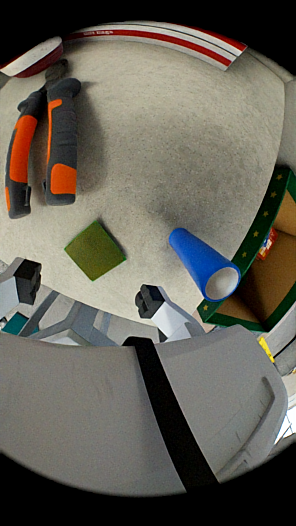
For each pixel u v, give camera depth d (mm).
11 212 66
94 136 73
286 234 538
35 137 66
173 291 129
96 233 100
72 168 65
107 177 88
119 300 133
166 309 78
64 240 107
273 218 243
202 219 100
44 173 82
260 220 288
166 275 121
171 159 82
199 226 103
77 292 130
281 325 1691
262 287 634
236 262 345
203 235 106
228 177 85
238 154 75
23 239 105
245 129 63
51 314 1347
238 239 107
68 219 100
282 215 426
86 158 81
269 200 261
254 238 299
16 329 1174
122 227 104
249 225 101
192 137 73
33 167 79
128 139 76
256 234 295
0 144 59
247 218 98
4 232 101
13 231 101
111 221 102
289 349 2222
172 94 55
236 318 478
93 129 70
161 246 110
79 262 111
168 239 108
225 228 103
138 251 112
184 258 68
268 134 59
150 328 1396
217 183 88
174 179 88
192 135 72
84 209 97
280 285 511
